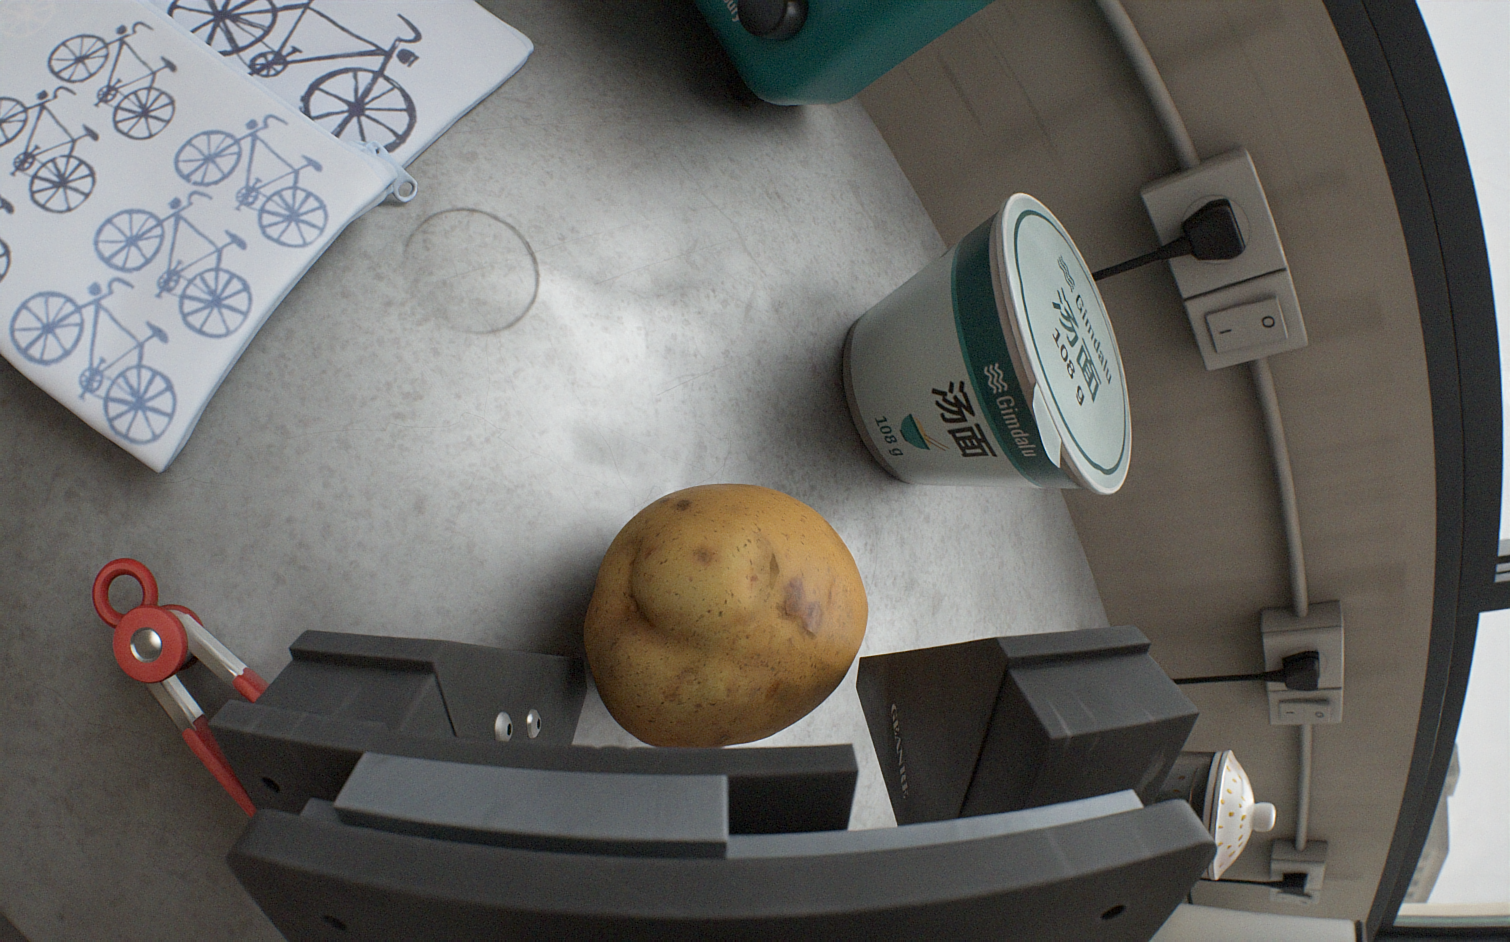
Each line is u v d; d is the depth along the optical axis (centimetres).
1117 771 6.8
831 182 30.1
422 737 5.9
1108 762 6.7
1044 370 19.3
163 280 10.2
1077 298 23.6
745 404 23.5
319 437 13.8
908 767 11.7
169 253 10.4
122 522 10.2
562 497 18.1
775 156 27.5
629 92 22.3
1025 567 36.6
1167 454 47.8
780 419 24.5
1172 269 35.9
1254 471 42.9
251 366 12.8
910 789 11.5
